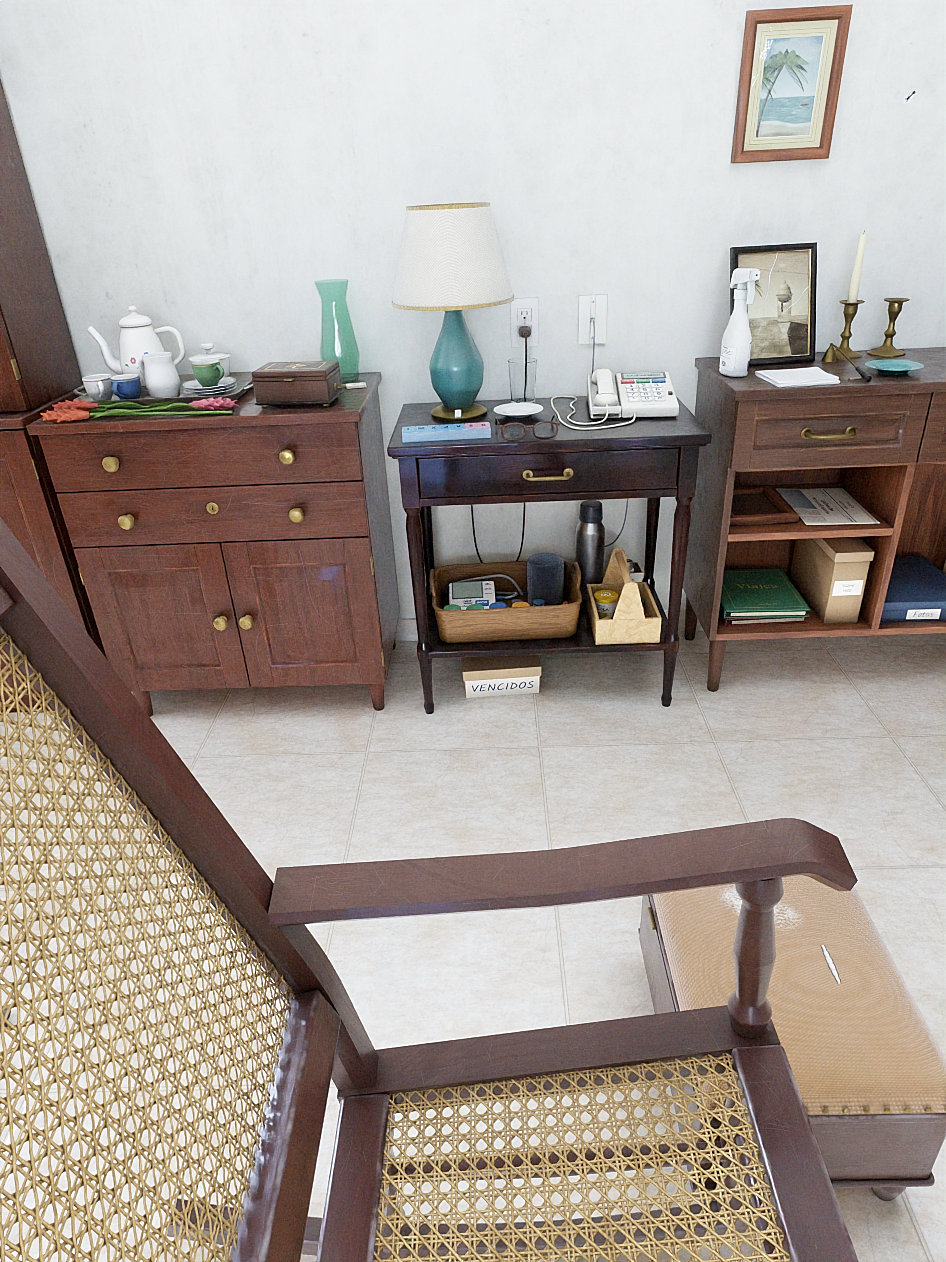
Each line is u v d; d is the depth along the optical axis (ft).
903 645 7.633
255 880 2.338
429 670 6.765
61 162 6.146
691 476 5.899
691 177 6.154
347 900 2.343
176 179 6.194
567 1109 2.584
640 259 6.434
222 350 6.804
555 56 5.795
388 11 5.678
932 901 4.976
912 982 4.490
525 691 7.185
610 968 4.658
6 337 5.825
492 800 5.973
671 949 3.763
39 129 6.043
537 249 6.406
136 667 6.732
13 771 1.765
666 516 7.486
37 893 1.712
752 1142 2.400
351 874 2.430
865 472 6.698
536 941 4.846
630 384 6.423
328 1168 3.772
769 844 2.360
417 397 6.979
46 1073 4.248
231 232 6.368
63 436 5.773
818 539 6.825
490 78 5.862
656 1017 2.780
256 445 5.792
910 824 5.564
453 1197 2.423
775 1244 2.171
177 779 2.154
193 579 6.338
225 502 6.004
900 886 5.090
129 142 6.078
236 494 5.972
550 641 6.738
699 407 6.803
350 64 5.829
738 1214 2.250
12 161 5.962
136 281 6.549
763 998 2.598
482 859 2.473
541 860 2.463
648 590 6.971
